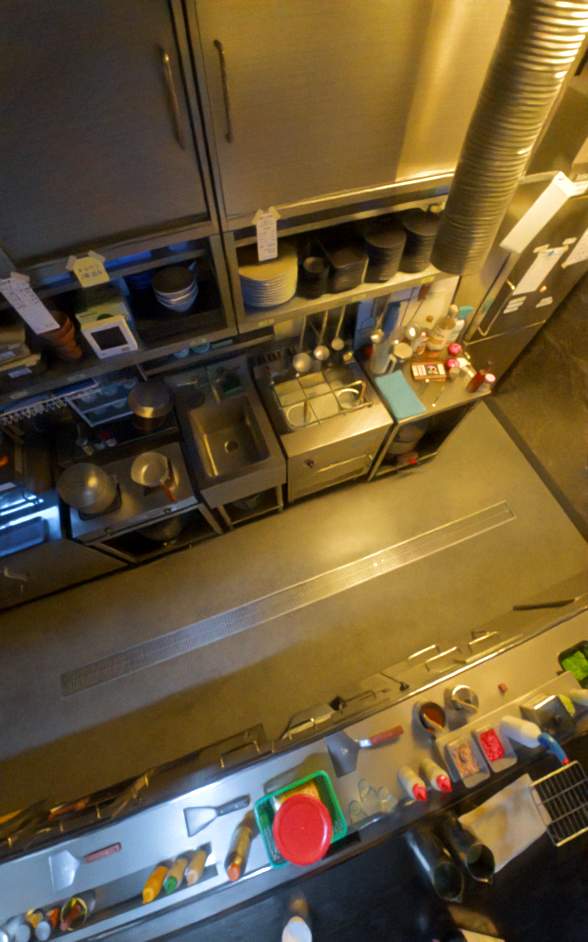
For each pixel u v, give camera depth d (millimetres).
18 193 711
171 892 994
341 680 2034
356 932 993
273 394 1887
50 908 1056
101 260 867
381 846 1086
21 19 509
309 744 1211
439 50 741
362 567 2322
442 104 845
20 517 1601
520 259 1514
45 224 779
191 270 1225
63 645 2127
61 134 657
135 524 1736
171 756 1880
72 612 2211
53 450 1758
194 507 1789
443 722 1182
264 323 1245
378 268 1238
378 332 1668
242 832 1074
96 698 2003
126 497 1671
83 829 1129
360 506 2499
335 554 2355
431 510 2479
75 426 1814
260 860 1072
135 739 1915
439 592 2239
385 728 1228
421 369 1903
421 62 736
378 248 1192
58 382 1140
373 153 879
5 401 1124
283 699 1996
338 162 870
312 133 794
